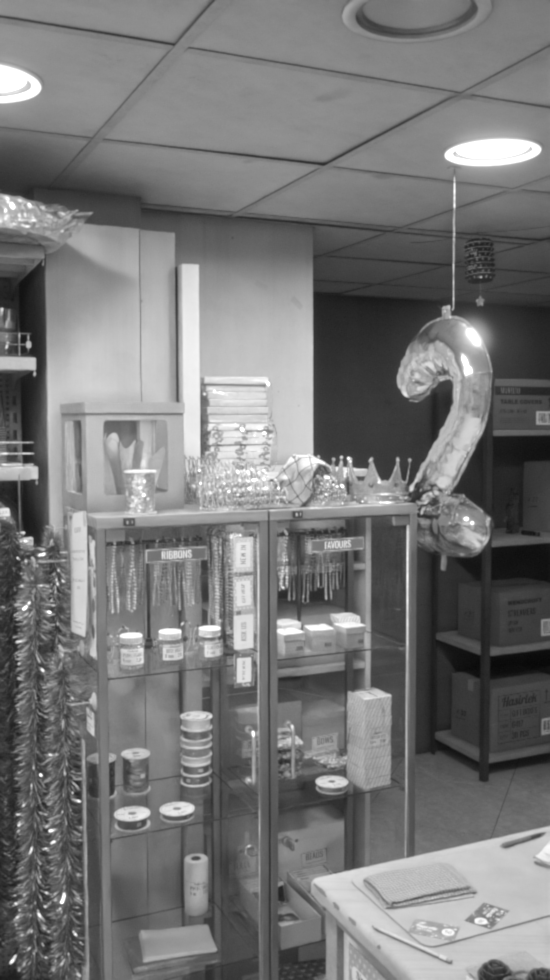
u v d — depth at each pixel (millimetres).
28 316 2712
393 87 1902
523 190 2735
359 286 4709
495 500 5471
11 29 1609
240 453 2714
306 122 2124
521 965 1668
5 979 2816
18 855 2378
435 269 4170
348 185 2684
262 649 2349
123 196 2796
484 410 2364
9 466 2510
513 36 1645
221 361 3122
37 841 2367
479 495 5423
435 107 2009
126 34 1637
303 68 1786
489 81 1855
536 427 5014
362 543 2455
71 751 2307
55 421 2506
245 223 3128
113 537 2182
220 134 2209
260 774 2373
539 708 5133
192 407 2631
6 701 2388
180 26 1606
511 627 5003
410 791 2553
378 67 1789
